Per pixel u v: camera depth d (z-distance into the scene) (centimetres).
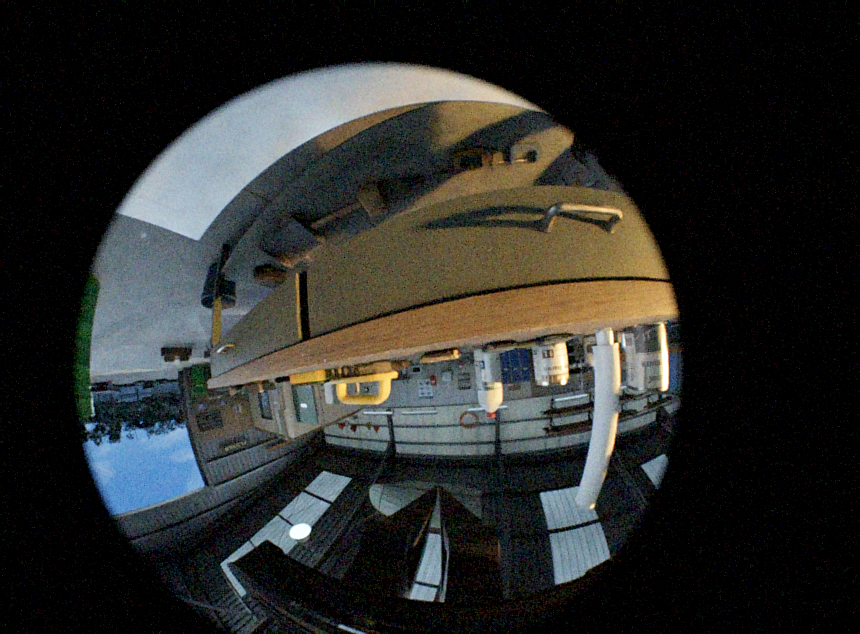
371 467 645.7
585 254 8.3
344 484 571.3
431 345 16.1
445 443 583.1
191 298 97.1
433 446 613.4
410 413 576.1
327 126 6.0
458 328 14.6
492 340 17.8
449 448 584.5
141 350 134.3
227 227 54.8
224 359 48.3
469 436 550.3
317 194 40.9
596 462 12.0
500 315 12.8
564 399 343.3
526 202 10.3
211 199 8.8
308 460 761.8
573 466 303.0
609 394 11.5
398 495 311.9
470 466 510.6
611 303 7.0
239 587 149.7
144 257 35.1
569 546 123.1
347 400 37.3
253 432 564.1
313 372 38.1
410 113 15.3
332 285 22.7
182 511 241.7
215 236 56.1
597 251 7.3
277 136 5.6
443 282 16.1
